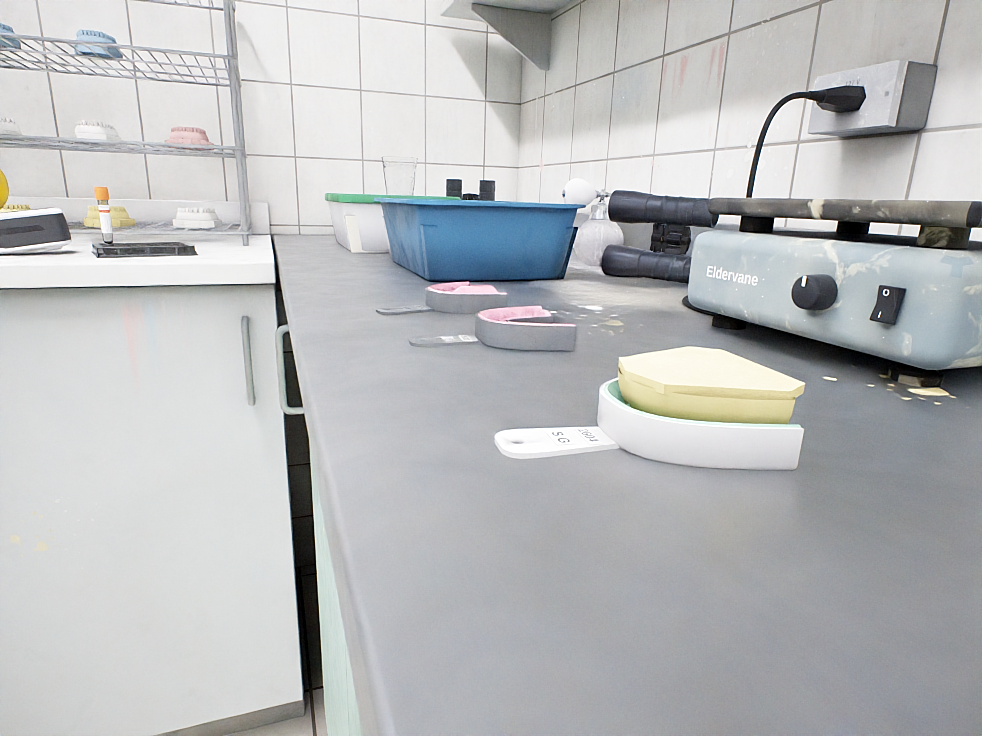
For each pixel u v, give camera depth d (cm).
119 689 95.2
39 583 86.9
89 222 104.8
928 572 16.4
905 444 25.2
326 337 40.9
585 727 11.2
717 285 45.5
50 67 111.2
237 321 86.5
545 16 129.6
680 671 12.6
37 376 79.9
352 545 16.8
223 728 111.0
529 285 68.3
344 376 32.3
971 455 24.3
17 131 101.5
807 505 19.8
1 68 114.1
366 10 132.2
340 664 58.7
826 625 14.2
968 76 55.0
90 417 83.4
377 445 23.5
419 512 18.7
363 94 136.5
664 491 20.5
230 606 97.8
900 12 60.4
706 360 26.1
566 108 127.1
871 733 11.3
